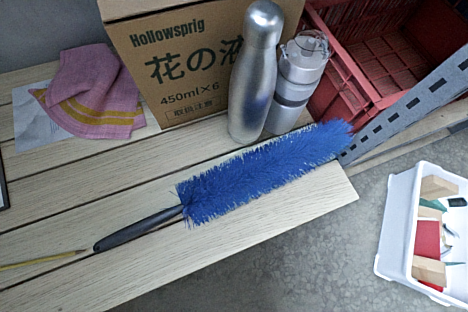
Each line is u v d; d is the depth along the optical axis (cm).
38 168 41.8
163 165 43.0
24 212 38.8
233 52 34.0
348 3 57.8
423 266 95.3
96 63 47.6
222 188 36.0
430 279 99.0
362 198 124.6
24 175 41.3
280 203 41.3
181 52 30.4
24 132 44.3
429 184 111.8
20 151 42.8
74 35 50.0
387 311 105.1
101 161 42.8
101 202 40.0
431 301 107.4
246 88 29.0
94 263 36.4
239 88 29.6
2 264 35.8
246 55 25.8
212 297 104.3
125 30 24.9
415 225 97.5
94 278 35.7
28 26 45.2
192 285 105.7
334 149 36.6
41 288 34.9
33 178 41.1
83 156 43.1
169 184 41.7
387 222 116.5
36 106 46.5
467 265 105.5
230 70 37.4
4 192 39.5
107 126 44.6
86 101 43.5
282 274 109.0
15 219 38.4
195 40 29.5
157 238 38.2
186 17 26.2
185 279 106.5
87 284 35.3
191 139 45.3
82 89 46.1
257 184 35.5
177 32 27.5
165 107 39.6
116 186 41.2
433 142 132.6
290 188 42.4
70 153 43.1
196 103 42.0
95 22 49.3
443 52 68.3
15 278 35.2
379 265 109.5
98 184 41.2
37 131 44.5
